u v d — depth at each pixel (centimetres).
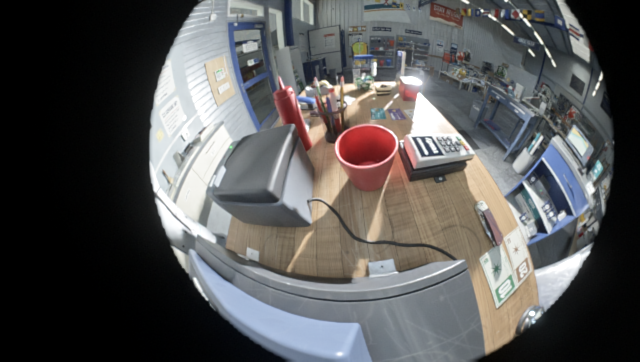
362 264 15.3
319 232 18.6
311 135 38.5
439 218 21.1
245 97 124.9
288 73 219.4
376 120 45.0
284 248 14.9
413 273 10.5
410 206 23.3
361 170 18.3
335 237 18.4
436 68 635.0
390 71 537.3
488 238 16.3
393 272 13.0
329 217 21.0
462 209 22.0
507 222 17.6
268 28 127.8
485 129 215.5
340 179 27.4
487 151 168.0
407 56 359.4
